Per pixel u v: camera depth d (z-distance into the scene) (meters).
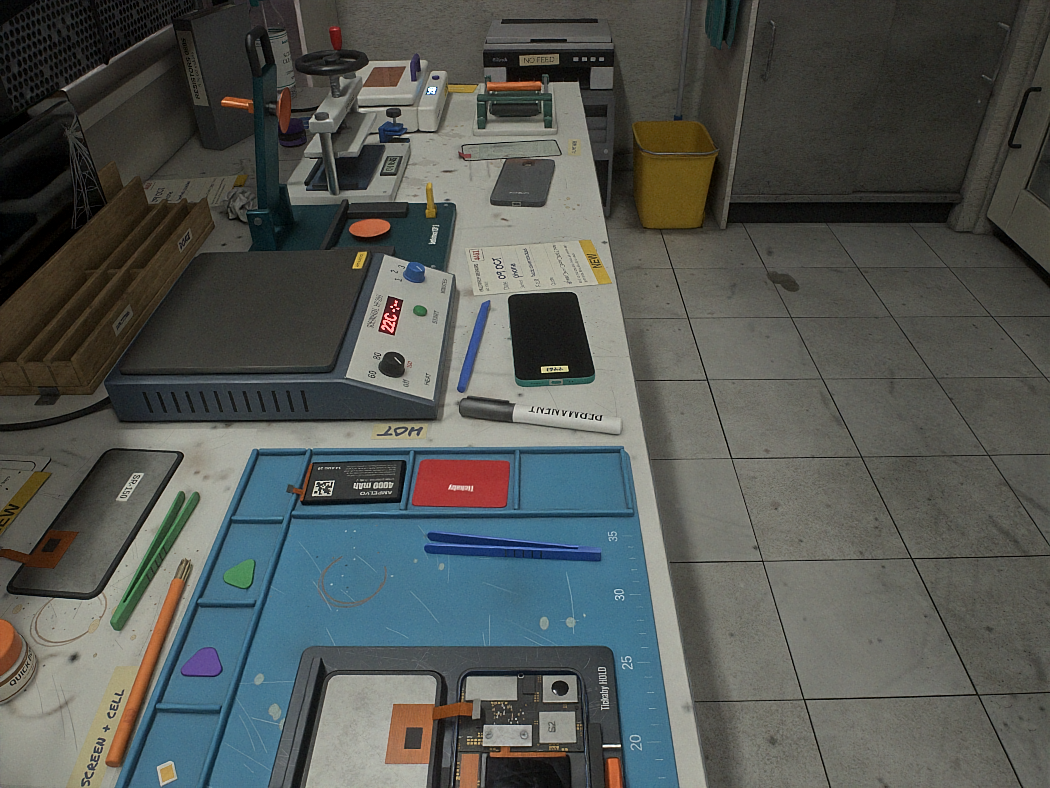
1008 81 2.338
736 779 1.165
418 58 1.261
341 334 0.652
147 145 1.074
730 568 1.494
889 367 2.015
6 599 0.499
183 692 0.442
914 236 2.625
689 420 1.855
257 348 0.636
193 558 0.527
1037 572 1.466
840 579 1.467
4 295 0.686
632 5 2.750
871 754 1.190
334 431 0.634
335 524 0.547
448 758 0.403
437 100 1.216
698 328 2.177
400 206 0.936
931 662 1.317
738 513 1.610
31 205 0.725
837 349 2.085
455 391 0.674
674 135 2.816
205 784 0.397
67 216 0.784
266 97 0.784
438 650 0.456
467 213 0.968
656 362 2.049
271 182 0.850
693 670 1.318
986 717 1.232
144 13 1.143
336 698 0.423
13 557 0.521
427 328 0.708
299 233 0.904
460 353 0.721
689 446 1.780
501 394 0.670
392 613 0.486
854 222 2.713
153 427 0.641
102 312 0.740
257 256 0.768
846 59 2.329
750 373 2.003
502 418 0.634
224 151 1.167
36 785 0.400
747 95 2.401
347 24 2.792
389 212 0.928
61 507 0.567
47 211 0.750
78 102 0.966
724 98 2.590
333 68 0.939
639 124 2.789
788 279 2.392
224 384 0.616
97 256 0.818
